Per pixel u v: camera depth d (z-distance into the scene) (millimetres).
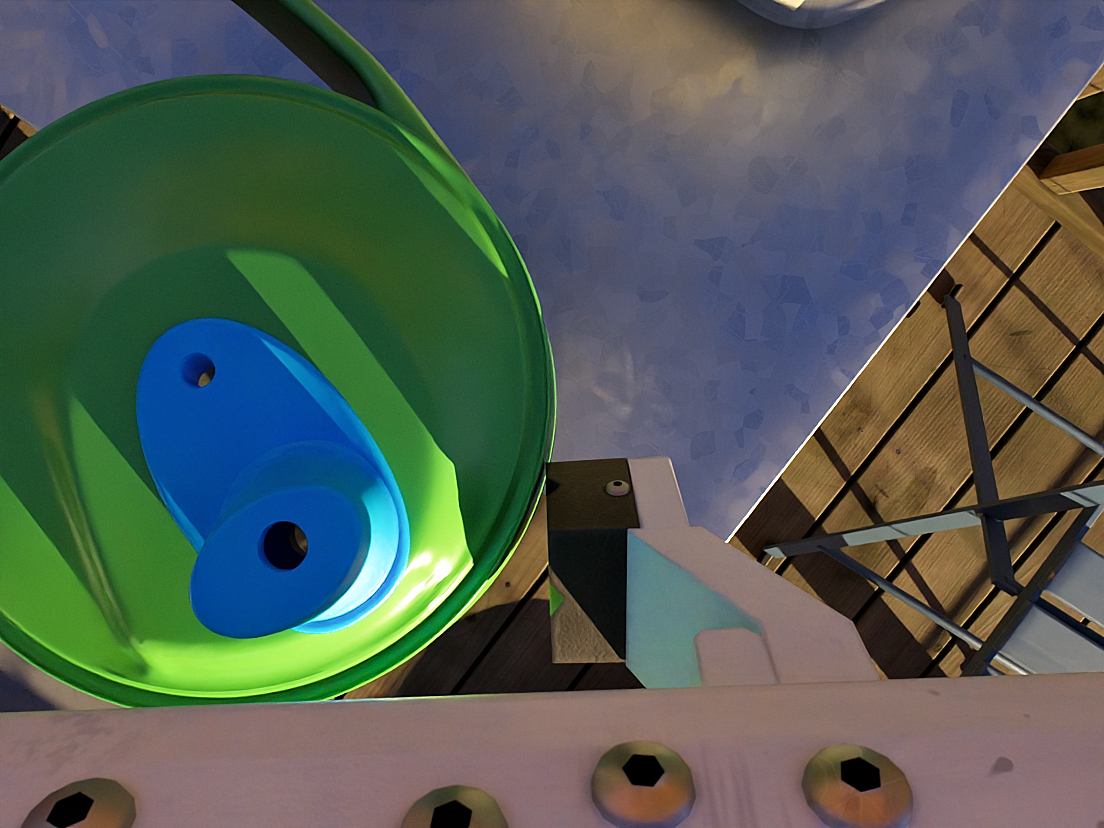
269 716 58
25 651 97
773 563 1202
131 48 304
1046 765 52
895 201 311
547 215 312
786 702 57
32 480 96
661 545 87
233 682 97
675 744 54
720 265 315
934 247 314
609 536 91
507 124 307
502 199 311
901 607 1211
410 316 97
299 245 96
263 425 93
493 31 303
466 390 98
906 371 1163
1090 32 303
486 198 311
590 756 53
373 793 51
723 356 319
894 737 54
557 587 94
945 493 1187
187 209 97
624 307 317
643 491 97
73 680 97
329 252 96
